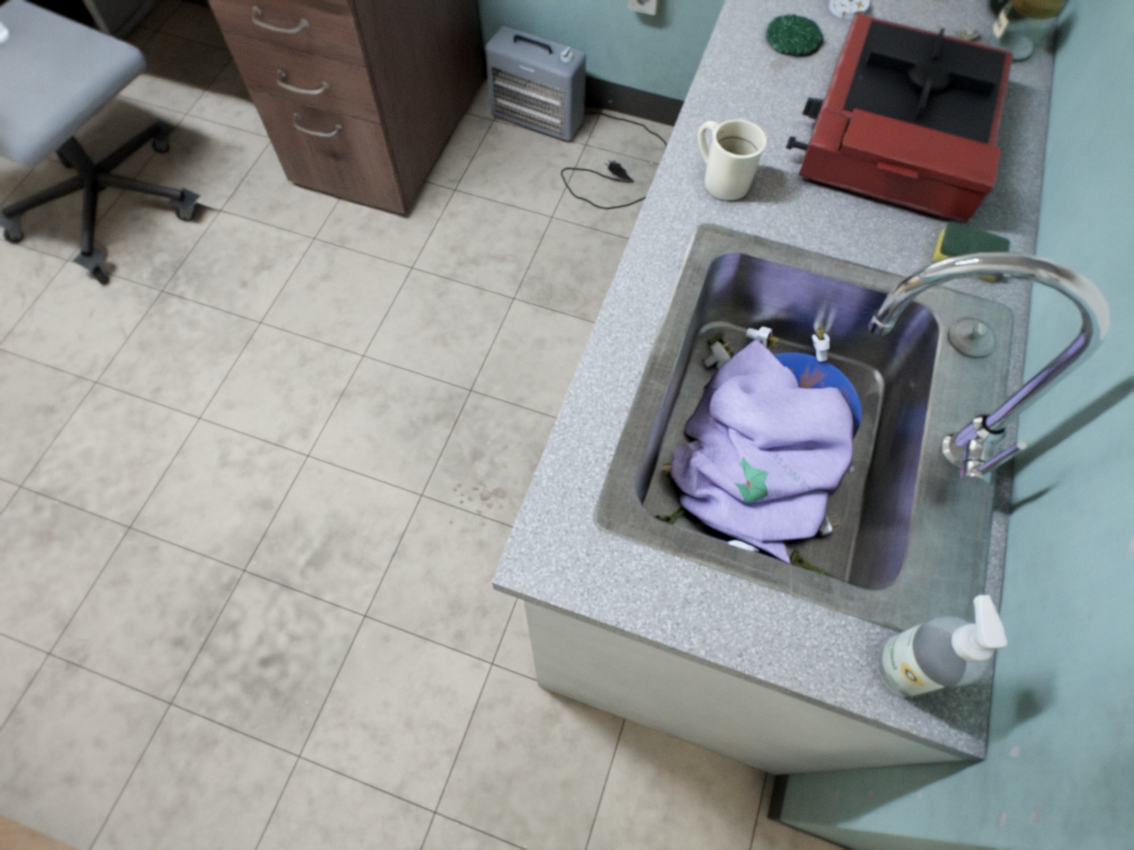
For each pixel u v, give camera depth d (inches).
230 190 93.86
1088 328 28.94
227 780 64.59
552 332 84.89
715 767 65.27
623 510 38.06
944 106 46.60
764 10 55.33
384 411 80.35
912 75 47.00
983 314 43.46
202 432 79.13
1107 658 27.39
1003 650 34.66
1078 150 44.24
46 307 85.97
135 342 83.97
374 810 63.65
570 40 93.20
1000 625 27.82
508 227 91.53
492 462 77.82
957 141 44.48
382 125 78.85
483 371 82.60
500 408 80.60
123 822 63.14
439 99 89.93
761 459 44.53
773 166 48.55
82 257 85.01
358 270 88.54
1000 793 31.29
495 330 84.96
